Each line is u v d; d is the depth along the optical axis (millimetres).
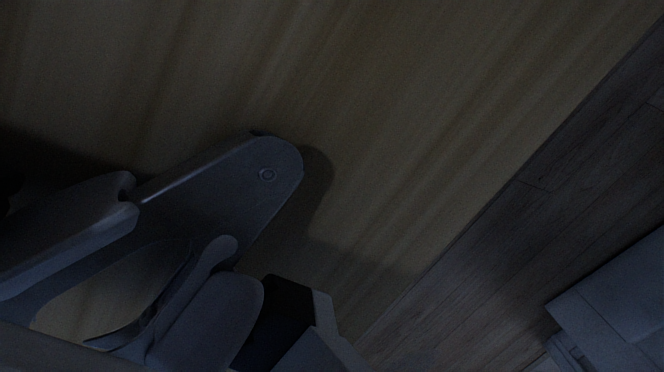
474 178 105
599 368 1128
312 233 109
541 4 82
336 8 78
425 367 1478
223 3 75
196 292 85
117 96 82
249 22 78
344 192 102
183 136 89
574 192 1091
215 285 84
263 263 112
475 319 1353
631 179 1091
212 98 85
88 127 85
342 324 131
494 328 1397
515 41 86
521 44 87
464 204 109
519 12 83
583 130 983
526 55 88
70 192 88
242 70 82
